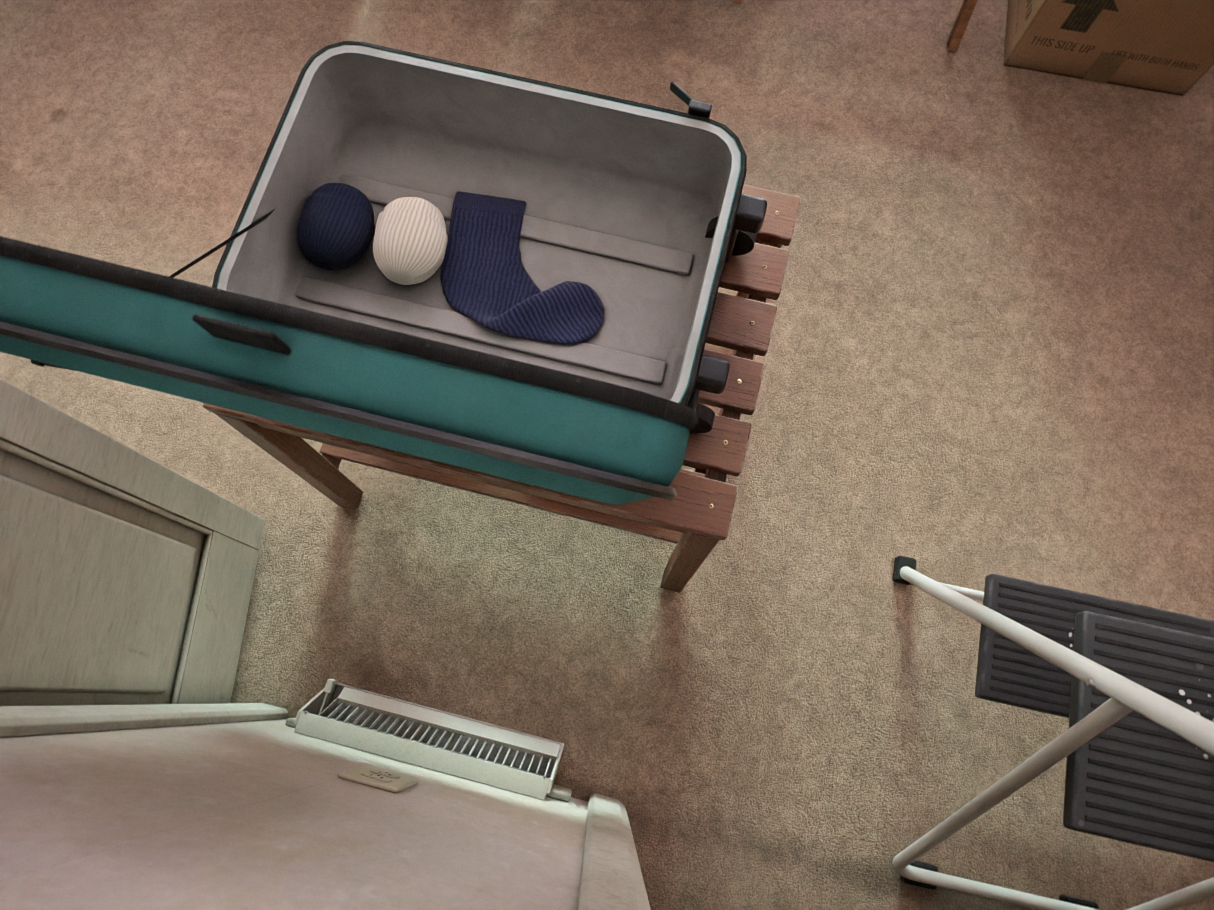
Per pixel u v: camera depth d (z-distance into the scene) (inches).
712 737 52.41
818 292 60.96
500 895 24.36
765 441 57.79
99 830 20.57
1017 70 66.50
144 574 41.41
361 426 18.21
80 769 26.11
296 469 46.73
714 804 51.34
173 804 24.87
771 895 49.98
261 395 17.83
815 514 56.41
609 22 67.40
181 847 20.94
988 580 45.69
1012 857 50.68
